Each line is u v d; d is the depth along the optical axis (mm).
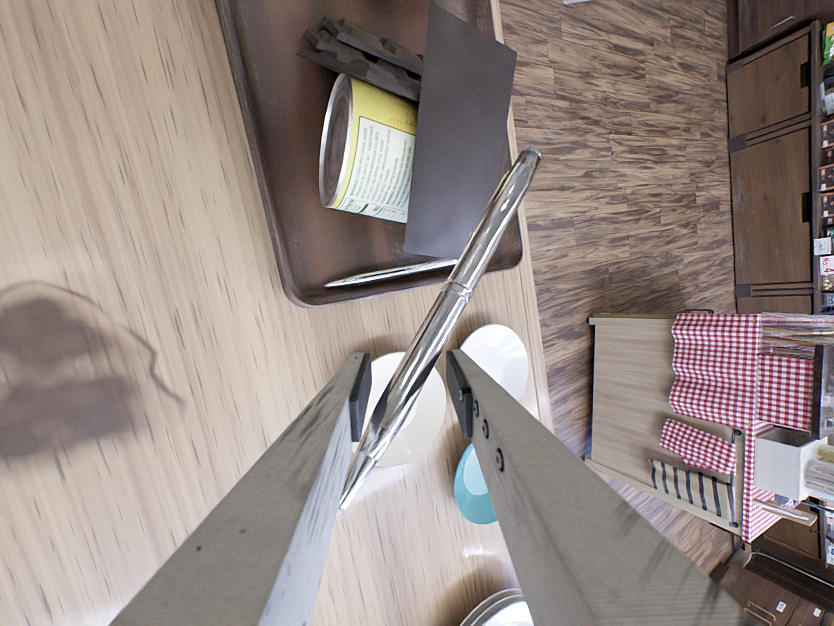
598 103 1849
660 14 2118
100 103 198
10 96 181
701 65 2399
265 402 246
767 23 2360
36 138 186
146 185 209
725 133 2624
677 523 2441
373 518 291
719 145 2581
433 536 323
